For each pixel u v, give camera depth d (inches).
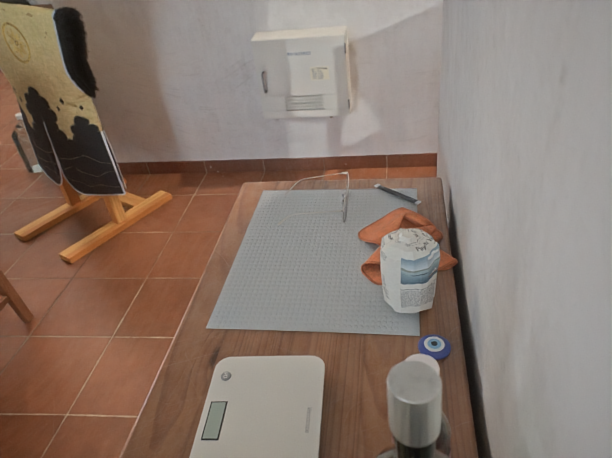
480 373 28.22
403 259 29.74
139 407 70.37
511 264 19.41
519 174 17.88
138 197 111.71
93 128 91.61
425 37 97.58
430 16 95.46
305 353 30.78
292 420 26.37
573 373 12.60
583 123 11.60
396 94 104.28
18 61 91.19
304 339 31.64
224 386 28.46
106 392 72.97
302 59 97.52
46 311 87.64
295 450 25.09
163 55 105.89
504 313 20.98
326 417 27.30
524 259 17.32
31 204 116.29
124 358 77.50
